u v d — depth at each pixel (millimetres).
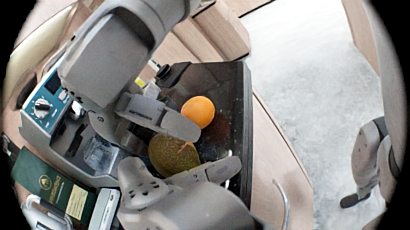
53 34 493
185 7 127
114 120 198
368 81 931
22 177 308
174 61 2279
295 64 1595
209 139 331
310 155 1033
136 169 187
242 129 293
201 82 487
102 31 86
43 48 485
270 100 1558
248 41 2283
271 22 2418
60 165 468
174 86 598
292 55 1696
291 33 1927
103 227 351
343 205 681
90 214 450
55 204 364
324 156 956
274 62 1827
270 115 499
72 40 86
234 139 291
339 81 1144
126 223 102
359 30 883
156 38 116
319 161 965
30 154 364
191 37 2026
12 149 364
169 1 109
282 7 2514
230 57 2302
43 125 284
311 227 670
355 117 913
